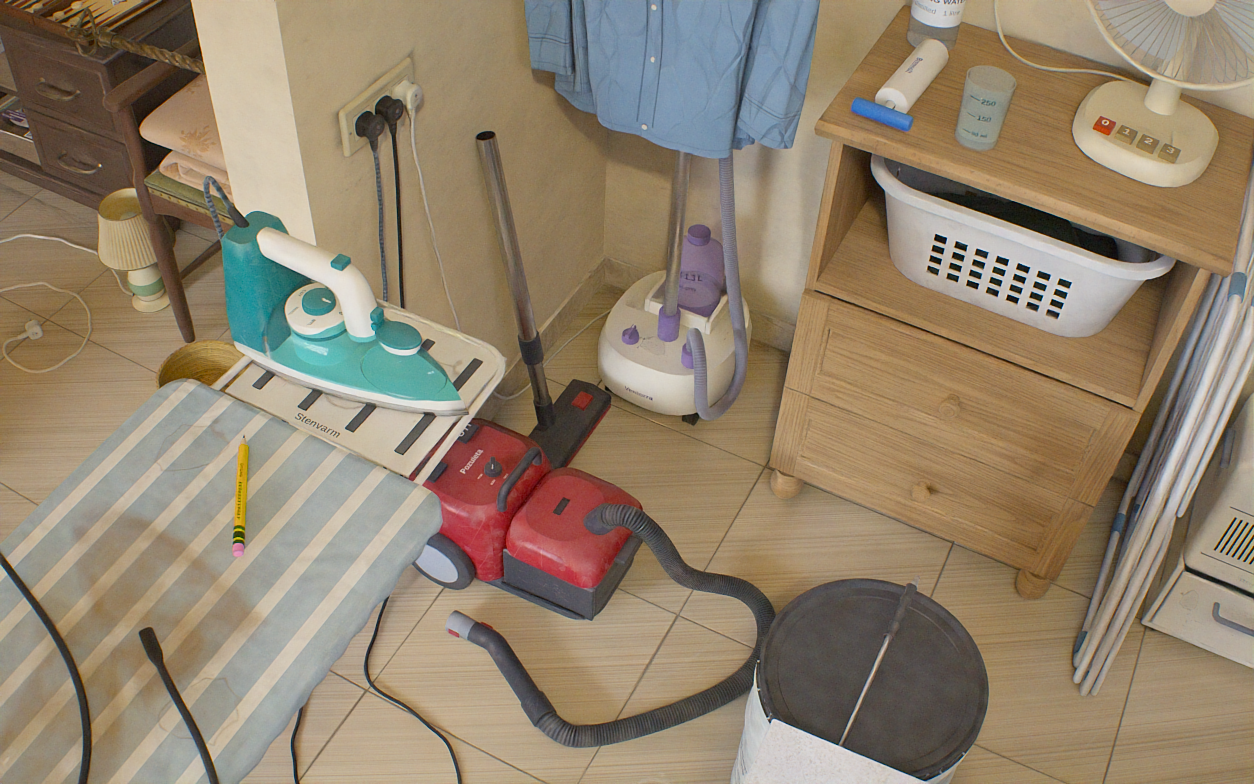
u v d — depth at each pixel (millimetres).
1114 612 2220
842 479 2231
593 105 1991
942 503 2158
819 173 2321
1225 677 2124
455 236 2068
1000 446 1992
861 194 2058
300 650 1087
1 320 2636
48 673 1052
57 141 2744
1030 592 2196
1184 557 2021
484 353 1378
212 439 1256
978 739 2029
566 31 1879
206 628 1097
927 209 1801
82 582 1123
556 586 2082
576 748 1993
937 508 2173
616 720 2001
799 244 2463
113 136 2617
